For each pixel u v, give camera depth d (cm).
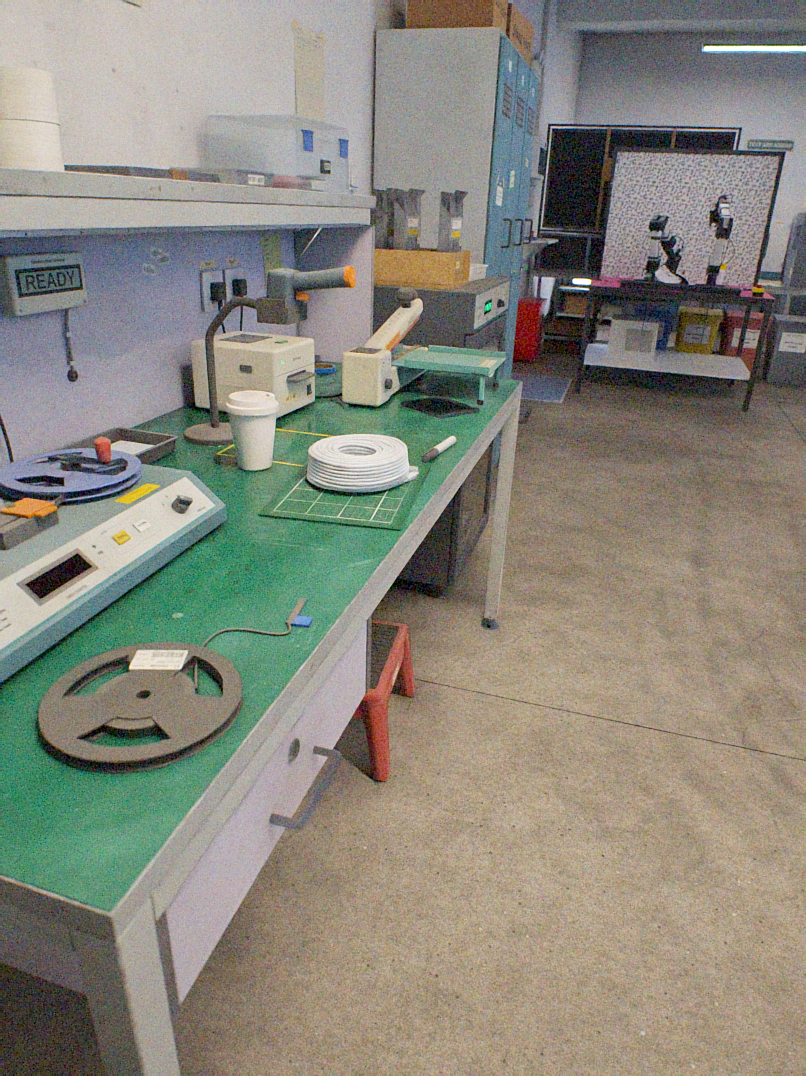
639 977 127.7
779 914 140.4
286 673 72.4
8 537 78.1
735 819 162.9
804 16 573.7
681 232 576.5
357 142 250.3
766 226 554.7
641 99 835.8
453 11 240.3
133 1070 54.7
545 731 188.7
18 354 117.2
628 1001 123.6
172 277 153.4
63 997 120.3
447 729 188.0
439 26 243.0
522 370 623.2
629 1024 120.0
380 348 171.2
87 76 128.6
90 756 58.7
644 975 128.1
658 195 571.4
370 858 149.5
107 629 78.5
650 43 812.3
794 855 153.9
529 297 668.2
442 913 138.3
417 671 211.2
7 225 84.2
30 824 53.6
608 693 204.8
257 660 74.3
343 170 242.8
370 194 269.7
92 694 66.0
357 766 174.2
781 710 200.3
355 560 96.2
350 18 229.1
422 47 244.4
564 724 191.6
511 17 268.2
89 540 83.4
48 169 97.9
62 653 74.0
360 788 167.6
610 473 381.2
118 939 48.5
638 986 126.2
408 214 212.0
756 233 561.0
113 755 58.9
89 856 51.2
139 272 142.9
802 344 594.8
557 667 215.7
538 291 748.4
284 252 200.1
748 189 551.4
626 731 189.8
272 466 129.3
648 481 372.0
